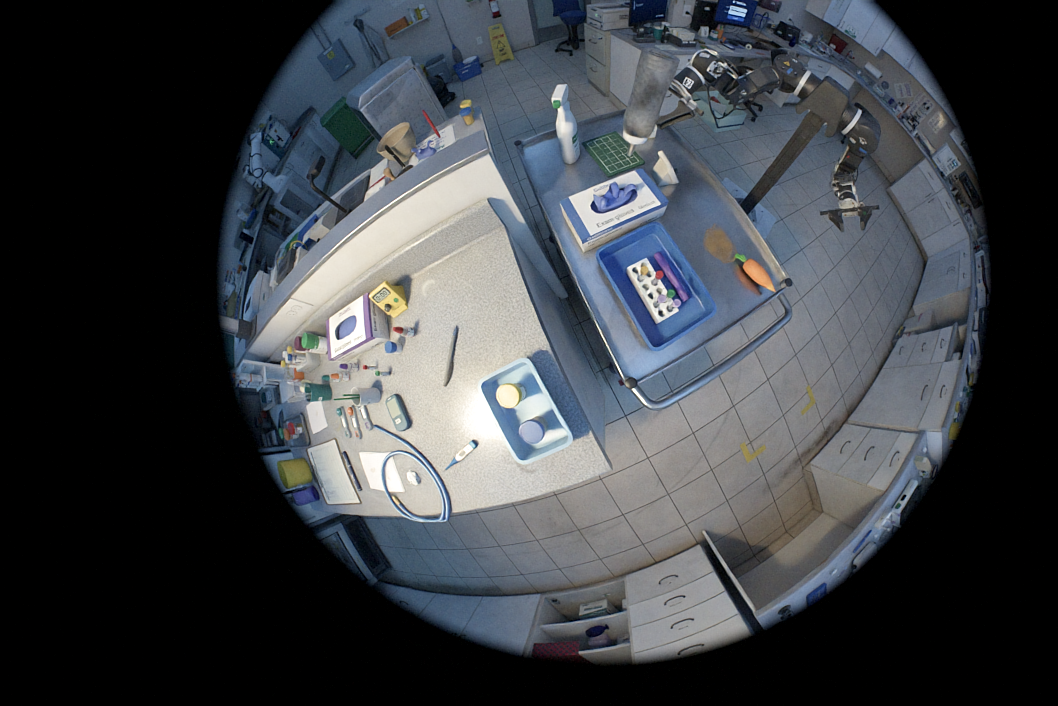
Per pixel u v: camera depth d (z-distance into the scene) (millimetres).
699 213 621
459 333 480
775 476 1021
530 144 713
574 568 841
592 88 2167
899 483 313
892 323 1306
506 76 2368
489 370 456
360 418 391
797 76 407
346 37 990
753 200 915
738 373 1271
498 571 788
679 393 479
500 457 395
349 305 427
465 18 1838
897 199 1706
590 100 2078
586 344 1343
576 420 427
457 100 2236
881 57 1018
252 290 290
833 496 698
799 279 1460
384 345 463
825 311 1376
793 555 596
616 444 1158
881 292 1412
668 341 472
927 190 1192
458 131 706
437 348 467
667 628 310
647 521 979
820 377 1223
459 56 2282
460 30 1970
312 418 356
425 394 431
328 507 244
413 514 313
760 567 655
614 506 1023
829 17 1026
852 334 1306
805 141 557
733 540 874
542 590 744
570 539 933
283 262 398
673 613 392
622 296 502
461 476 372
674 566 714
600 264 525
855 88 1639
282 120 978
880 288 1424
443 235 474
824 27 1378
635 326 527
